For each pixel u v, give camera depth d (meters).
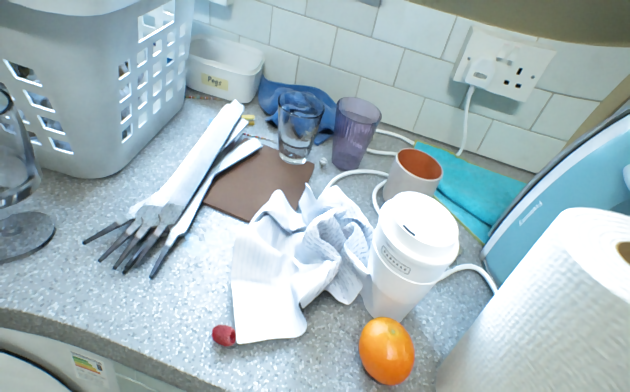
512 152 0.768
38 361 0.627
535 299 0.266
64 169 0.496
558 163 0.456
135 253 0.424
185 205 0.475
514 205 0.504
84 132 0.452
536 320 0.265
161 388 0.496
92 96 0.426
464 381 0.338
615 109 0.691
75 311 0.373
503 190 0.702
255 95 0.787
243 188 0.553
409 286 0.372
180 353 0.363
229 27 0.795
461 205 0.628
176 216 0.462
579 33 0.643
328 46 0.756
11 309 0.369
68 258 0.415
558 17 0.636
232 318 0.401
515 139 0.752
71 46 0.380
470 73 0.653
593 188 0.410
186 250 0.453
